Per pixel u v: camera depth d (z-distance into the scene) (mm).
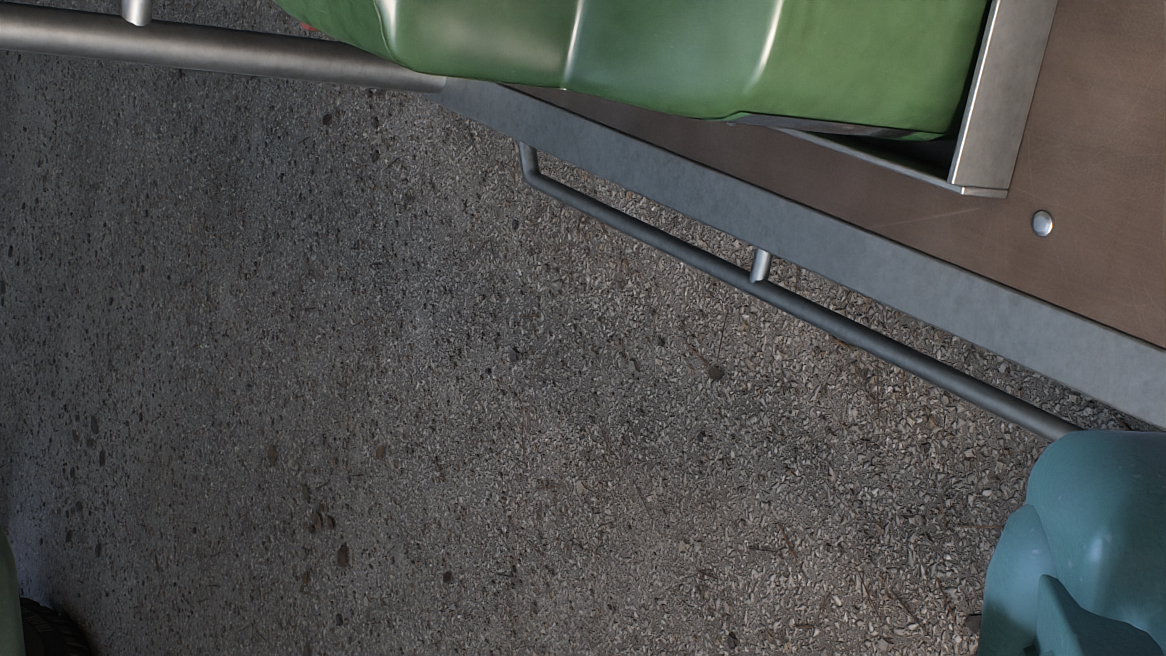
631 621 1936
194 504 3150
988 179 659
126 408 3490
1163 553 94
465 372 2272
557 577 2074
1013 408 704
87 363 3720
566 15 641
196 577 3140
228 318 3002
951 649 1513
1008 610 103
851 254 744
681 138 853
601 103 915
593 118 921
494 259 2207
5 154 4307
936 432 1530
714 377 1802
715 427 1806
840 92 619
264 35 992
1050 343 649
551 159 2088
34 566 4081
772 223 790
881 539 1590
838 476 1641
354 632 2563
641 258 1924
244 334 2942
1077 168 639
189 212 3176
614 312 1970
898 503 1571
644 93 631
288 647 2776
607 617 1981
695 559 1836
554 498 2080
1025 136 661
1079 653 92
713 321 1810
